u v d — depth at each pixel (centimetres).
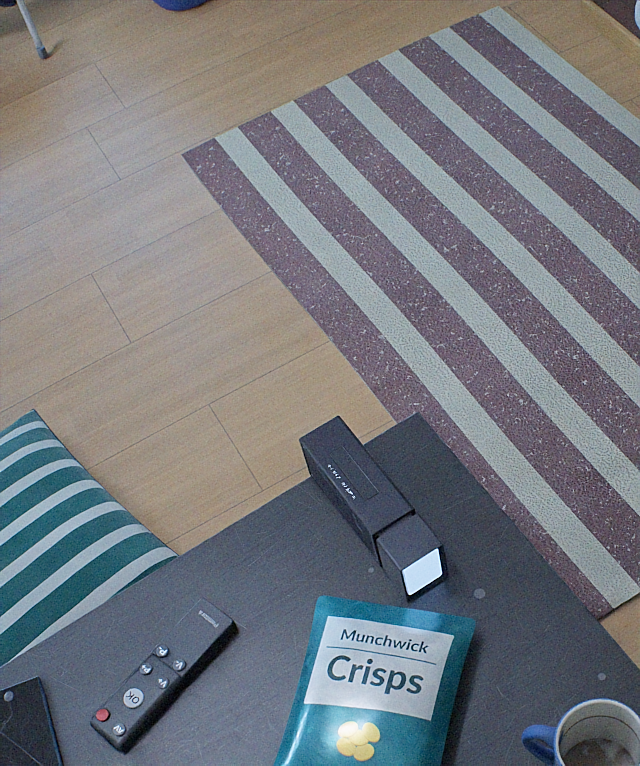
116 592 161.4
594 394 184.0
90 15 248.7
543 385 185.6
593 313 192.5
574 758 110.6
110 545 164.2
